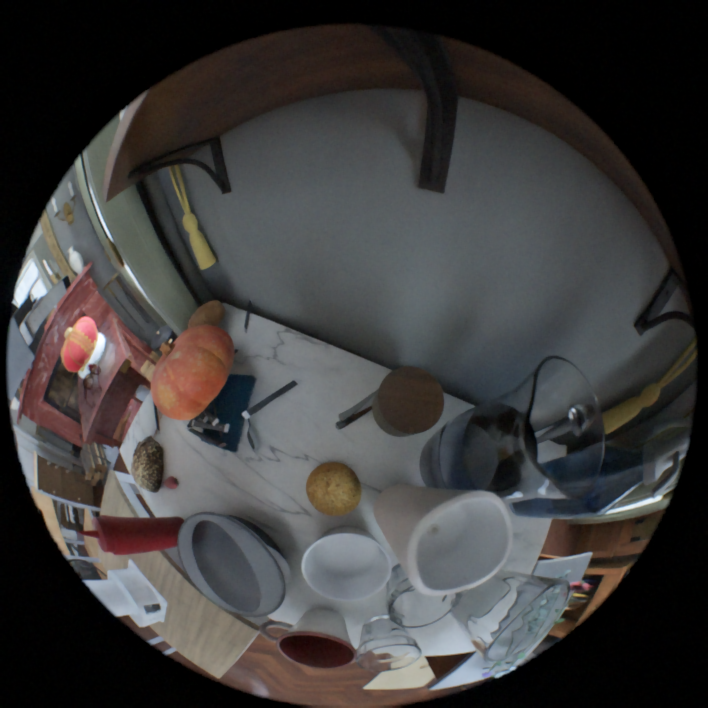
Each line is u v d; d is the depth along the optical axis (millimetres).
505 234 122
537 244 107
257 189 183
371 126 87
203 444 264
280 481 245
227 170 158
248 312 406
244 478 243
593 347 124
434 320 254
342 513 205
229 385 301
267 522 211
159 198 202
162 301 300
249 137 109
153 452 220
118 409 417
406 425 228
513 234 117
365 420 295
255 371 338
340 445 275
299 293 340
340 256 239
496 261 148
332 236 217
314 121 90
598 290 84
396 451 270
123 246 154
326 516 221
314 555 178
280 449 270
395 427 227
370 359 408
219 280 430
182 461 243
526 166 58
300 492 238
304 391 319
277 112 78
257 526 190
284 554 185
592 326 112
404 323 286
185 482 224
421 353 320
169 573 102
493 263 152
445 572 78
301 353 358
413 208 149
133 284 785
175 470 232
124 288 887
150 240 196
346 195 164
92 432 265
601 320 98
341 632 81
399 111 65
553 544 491
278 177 162
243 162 145
